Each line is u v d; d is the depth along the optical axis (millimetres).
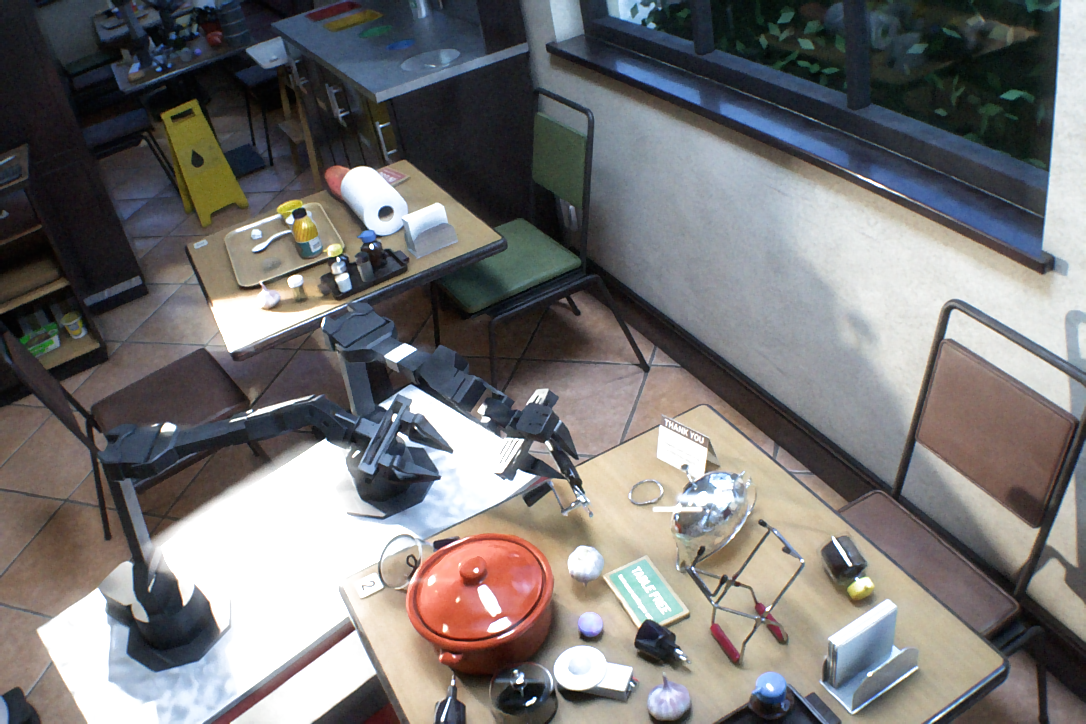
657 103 2553
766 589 1391
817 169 2046
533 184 3015
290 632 1670
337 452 2065
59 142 3753
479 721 1303
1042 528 1504
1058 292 1552
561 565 1511
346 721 1894
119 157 6012
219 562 1852
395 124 3053
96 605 1813
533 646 1362
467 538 1468
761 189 2278
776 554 1441
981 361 1576
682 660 1320
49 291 3571
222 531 1925
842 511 1823
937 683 1200
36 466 3311
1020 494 1536
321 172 5014
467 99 3120
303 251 2535
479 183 3287
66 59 6841
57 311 3885
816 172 2054
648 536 1525
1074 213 1450
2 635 2634
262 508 1961
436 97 3069
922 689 1198
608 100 2802
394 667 1407
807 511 1498
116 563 2806
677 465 1636
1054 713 1835
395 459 1382
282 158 5314
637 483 1623
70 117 3728
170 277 4348
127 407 2614
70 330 3781
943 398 1668
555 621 1422
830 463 2460
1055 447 1453
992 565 2014
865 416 2263
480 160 3247
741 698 1251
